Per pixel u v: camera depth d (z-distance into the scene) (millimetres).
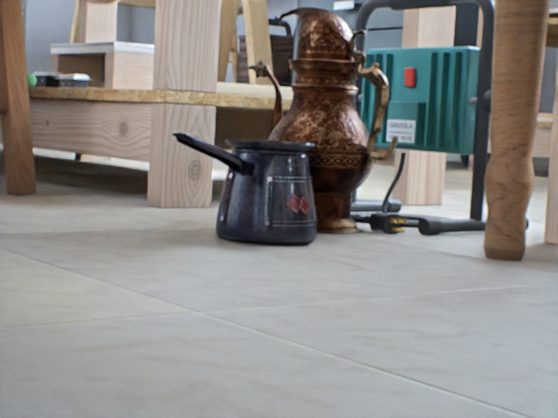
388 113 1517
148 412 498
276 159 1170
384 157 1299
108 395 524
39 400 508
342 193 1338
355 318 763
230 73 5541
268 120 2215
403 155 1502
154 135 1552
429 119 1464
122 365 586
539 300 889
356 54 1321
